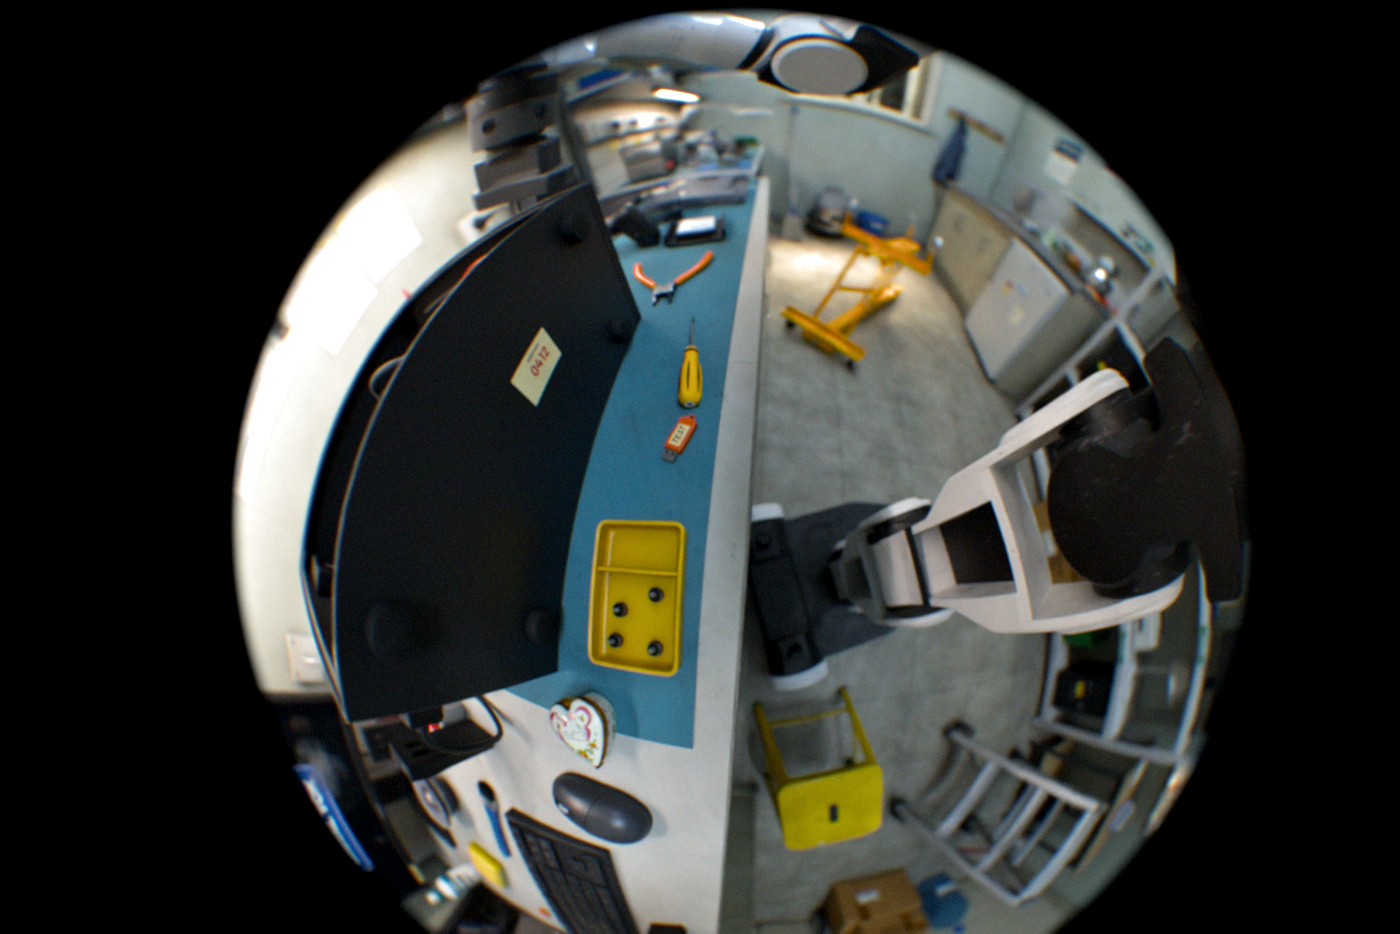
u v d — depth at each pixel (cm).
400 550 6.8
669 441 23.1
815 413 120.0
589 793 15.3
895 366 126.4
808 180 127.3
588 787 15.9
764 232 34.3
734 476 23.2
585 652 20.1
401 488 6.8
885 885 54.8
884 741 87.1
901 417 118.8
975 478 19.8
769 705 93.8
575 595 21.2
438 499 9.2
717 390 25.1
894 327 134.3
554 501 19.6
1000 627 18.6
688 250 32.8
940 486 110.4
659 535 21.8
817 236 166.5
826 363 127.0
